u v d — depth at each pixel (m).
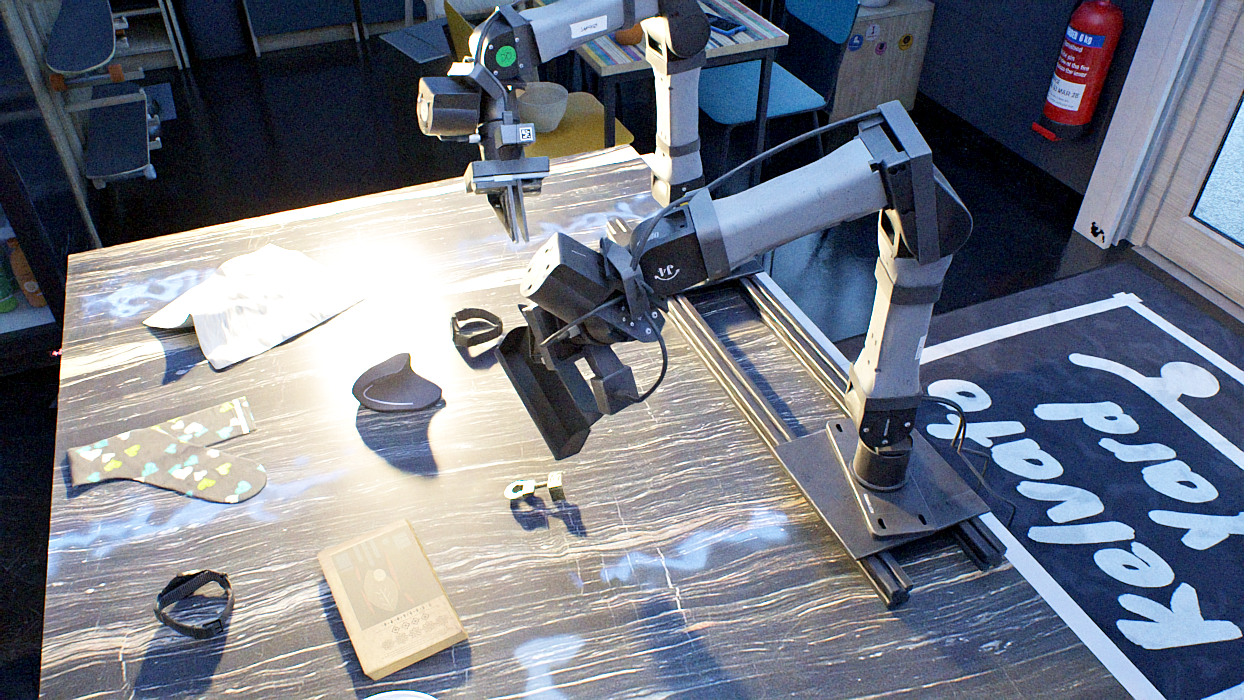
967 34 3.584
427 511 1.144
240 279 1.517
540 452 1.221
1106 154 3.048
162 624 1.021
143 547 1.103
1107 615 2.033
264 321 1.435
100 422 1.268
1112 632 2.000
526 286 0.905
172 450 1.220
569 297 0.891
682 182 1.392
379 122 3.917
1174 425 2.487
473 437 1.243
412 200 1.717
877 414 1.028
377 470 1.197
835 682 0.964
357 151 3.719
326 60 4.427
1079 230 3.229
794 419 1.266
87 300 1.484
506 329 1.421
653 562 1.083
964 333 2.795
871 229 3.256
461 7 3.498
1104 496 2.297
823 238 3.213
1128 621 2.021
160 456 1.212
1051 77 3.108
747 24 2.755
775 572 1.072
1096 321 2.837
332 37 4.597
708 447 1.226
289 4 4.366
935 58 3.783
